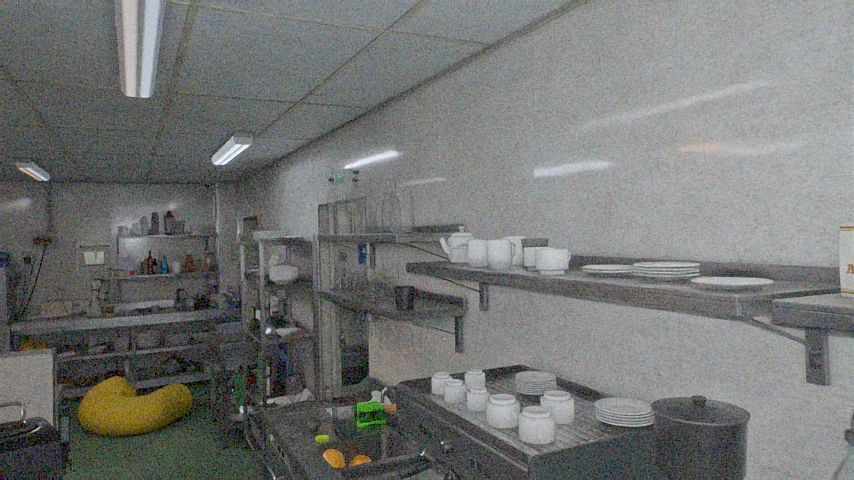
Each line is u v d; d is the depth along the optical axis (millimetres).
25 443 2630
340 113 3520
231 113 3462
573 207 1899
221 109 3346
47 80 2684
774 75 1307
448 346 2688
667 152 1564
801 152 1259
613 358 1760
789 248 1286
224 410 5247
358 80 2760
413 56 2399
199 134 4155
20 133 4026
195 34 2092
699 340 1493
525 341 2154
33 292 7302
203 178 7437
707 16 1451
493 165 2312
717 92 1430
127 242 7721
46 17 1922
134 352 7115
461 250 2030
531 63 2078
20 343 6883
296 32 2086
